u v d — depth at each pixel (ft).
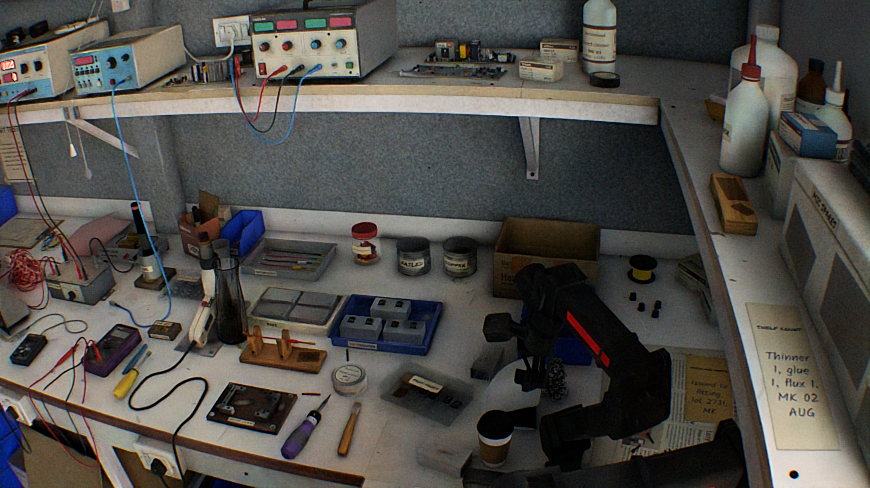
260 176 6.317
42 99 5.126
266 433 4.027
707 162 2.883
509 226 5.693
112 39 4.997
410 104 4.294
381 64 4.799
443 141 5.698
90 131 5.549
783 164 2.225
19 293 5.640
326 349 4.817
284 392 4.334
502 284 5.252
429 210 6.074
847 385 1.396
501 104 4.150
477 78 4.263
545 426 3.466
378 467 3.755
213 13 5.542
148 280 5.659
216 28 5.482
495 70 4.392
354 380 4.318
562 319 3.118
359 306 5.287
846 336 1.448
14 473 6.309
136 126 6.053
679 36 4.734
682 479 1.765
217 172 6.414
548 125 5.399
